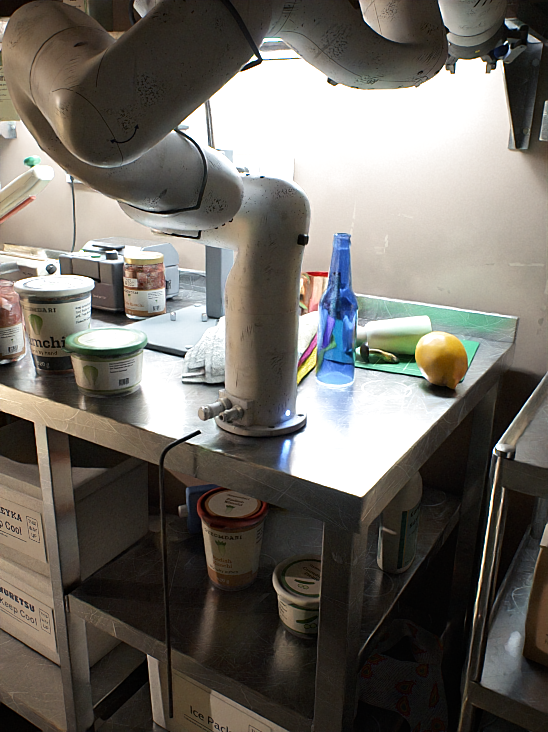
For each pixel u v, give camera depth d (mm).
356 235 1384
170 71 480
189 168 640
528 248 1208
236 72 518
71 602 1060
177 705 1146
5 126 1839
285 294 782
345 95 1315
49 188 1844
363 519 695
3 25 1484
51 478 994
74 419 905
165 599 847
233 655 940
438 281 1315
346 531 720
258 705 881
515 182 1189
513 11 901
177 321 1292
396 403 935
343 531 722
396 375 1048
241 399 818
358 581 756
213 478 791
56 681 1296
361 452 784
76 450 1329
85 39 488
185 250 1642
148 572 1116
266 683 892
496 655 983
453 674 1466
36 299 1042
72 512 1045
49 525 1030
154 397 939
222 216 698
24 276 1635
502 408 1315
